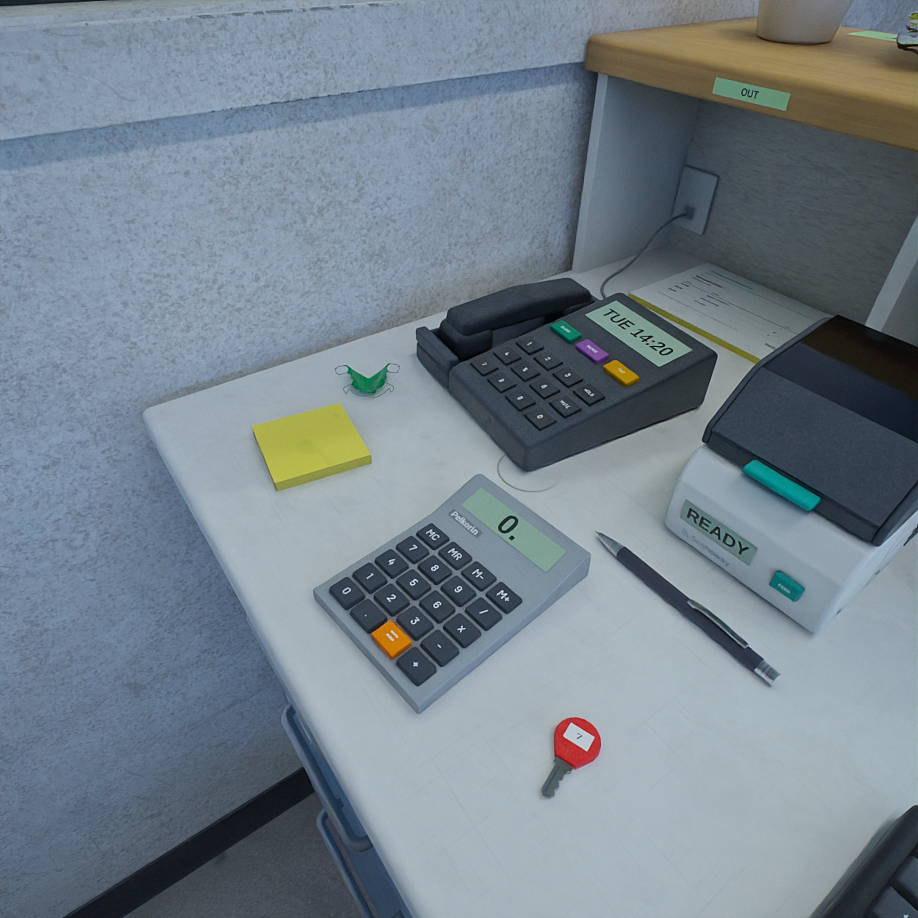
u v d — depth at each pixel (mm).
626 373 521
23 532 587
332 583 409
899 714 359
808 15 579
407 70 548
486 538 434
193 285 554
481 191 675
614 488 494
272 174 542
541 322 641
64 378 534
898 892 280
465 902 290
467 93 605
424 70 556
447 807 320
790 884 297
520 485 495
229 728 932
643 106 688
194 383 604
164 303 548
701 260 809
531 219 736
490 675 374
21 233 462
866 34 648
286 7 481
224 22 454
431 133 606
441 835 310
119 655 734
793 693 368
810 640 395
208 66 463
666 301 711
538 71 636
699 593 420
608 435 525
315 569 431
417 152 608
